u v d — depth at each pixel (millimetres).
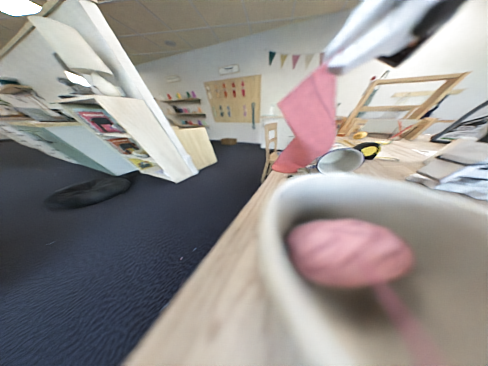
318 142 164
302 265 73
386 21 87
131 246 714
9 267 617
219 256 113
